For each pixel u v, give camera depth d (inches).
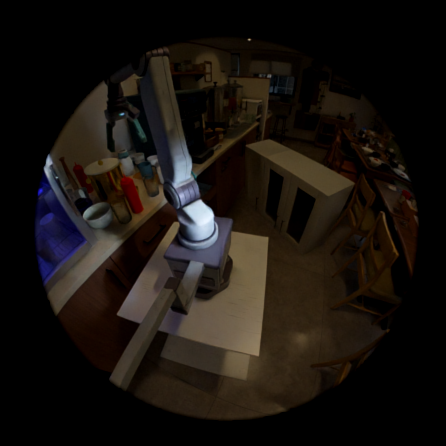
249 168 78.91
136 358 8.78
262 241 31.15
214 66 72.10
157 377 38.13
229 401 34.89
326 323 48.42
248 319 21.40
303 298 54.59
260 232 76.59
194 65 55.70
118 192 31.36
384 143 119.41
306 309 51.89
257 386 37.41
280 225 73.88
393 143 103.19
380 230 37.20
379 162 71.16
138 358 8.95
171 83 11.32
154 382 37.15
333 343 44.05
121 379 7.65
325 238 68.53
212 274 18.84
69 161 32.94
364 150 77.24
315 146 167.47
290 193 59.83
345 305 52.23
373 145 92.90
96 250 23.91
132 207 29.12
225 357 42.09
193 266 17.37
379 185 54.43
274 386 37.24
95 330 25.59
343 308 51.54
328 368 39.26
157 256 28.38
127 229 27.25
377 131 139.27
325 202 47.38
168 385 36.97
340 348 42.82
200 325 20.78
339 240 73.54
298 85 144.90
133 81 40.09
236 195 88.31
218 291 23.57
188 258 18.03
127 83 38.72
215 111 57.77
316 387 35.95
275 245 71.17
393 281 38.65
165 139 13.07
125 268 29.82
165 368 39.91
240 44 116.15
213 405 34.09
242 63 148.82
